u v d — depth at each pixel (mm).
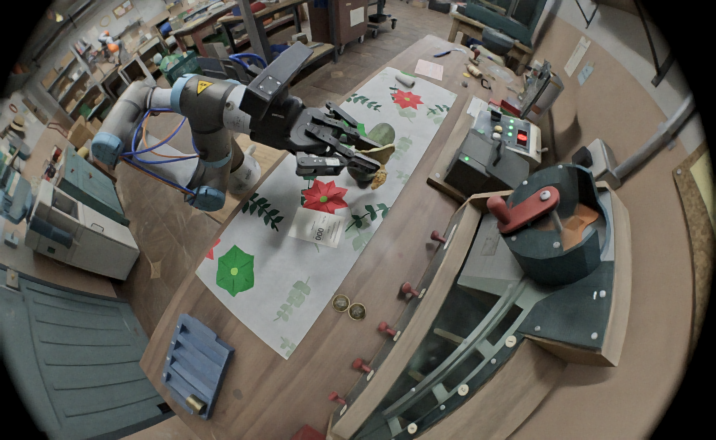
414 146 419
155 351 274
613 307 72
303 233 355
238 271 335
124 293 1041
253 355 285
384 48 1998
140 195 1356
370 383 215
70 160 694
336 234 352
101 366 432
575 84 294
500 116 345
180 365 265
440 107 470
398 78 496
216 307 313
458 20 857
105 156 200
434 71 542
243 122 221
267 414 247
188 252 1158
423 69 544
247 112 168
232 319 306
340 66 1823
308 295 319
